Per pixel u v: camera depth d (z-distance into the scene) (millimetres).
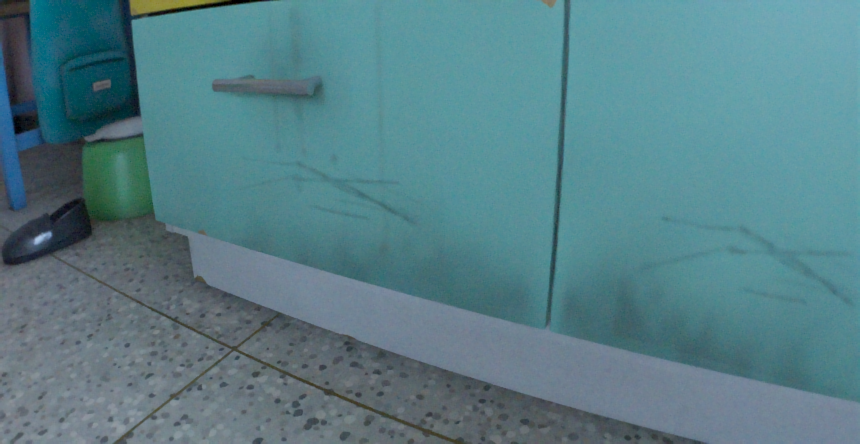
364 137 486
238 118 560
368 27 452
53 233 856
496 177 435
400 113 461
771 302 350
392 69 452
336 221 531
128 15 1295
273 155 549
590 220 406
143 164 1012
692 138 350
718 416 443
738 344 371
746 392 424
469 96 426
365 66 464
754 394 420
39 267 803
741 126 330
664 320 397
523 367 533
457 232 468
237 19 522
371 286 560
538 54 389
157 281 765
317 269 591
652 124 362
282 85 460
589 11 361
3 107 1006
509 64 402
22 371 544
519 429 494
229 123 569
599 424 494
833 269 320
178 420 496
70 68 1031
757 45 310
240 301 716
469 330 552
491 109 420
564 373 512
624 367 478
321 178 525
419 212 481
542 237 430
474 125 431
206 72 566
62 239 871
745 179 339
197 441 472
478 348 553
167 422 492
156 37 594
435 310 566
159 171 662
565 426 494
